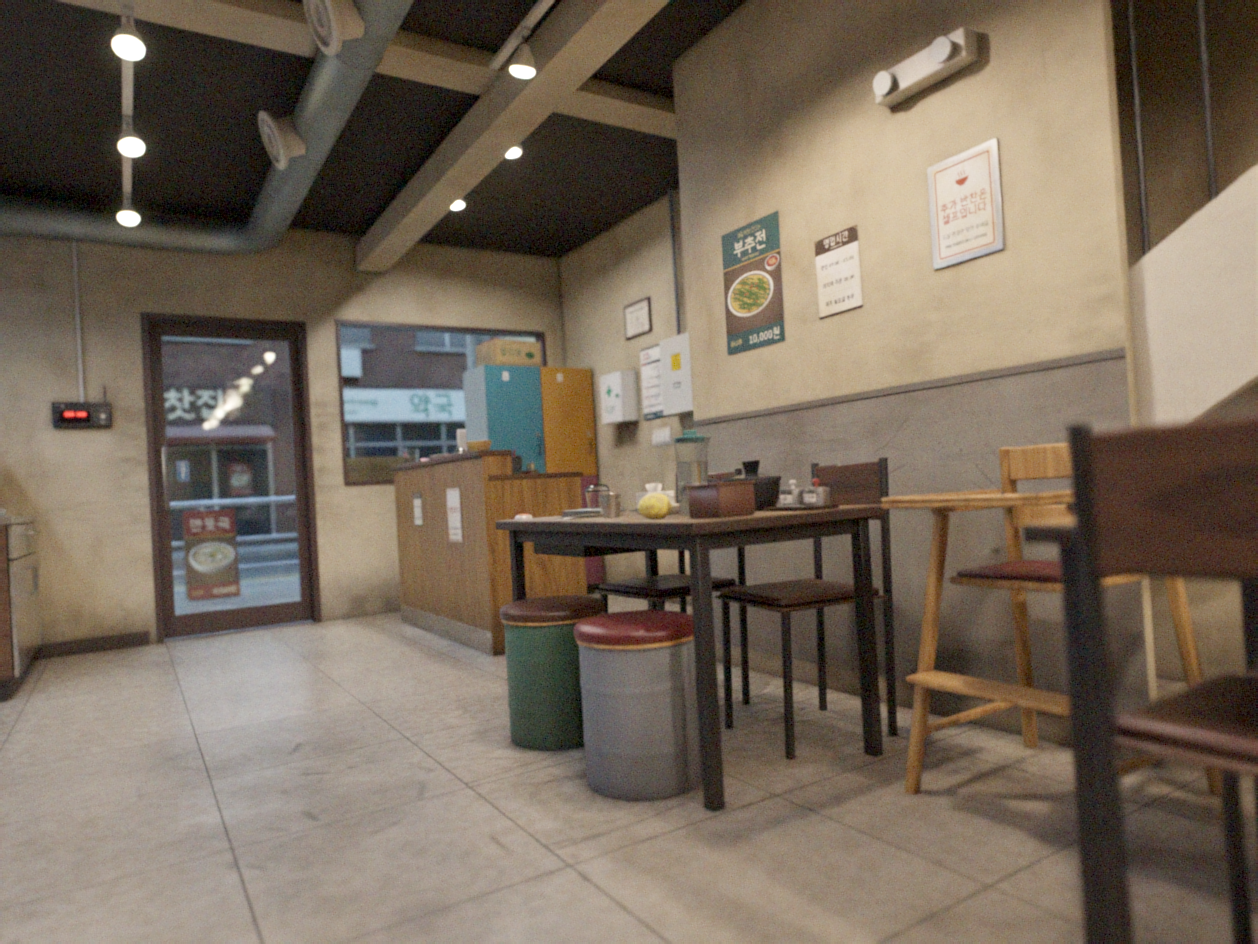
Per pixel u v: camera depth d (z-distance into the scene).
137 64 3.495
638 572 5.924
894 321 2.733
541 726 2.529
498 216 5.658
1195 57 2.763
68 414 4.871
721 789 1.994
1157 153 2.876
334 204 5.252
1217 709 1.091
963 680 1.912
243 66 3.560
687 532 1.959
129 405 5.077
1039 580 1.838
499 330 6.433
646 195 5.420
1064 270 2.237
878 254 2.778
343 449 5.751
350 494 5.774
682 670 2.121
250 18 3.086
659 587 2.774
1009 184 2.363
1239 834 1.260
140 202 5.028
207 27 3.127
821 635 2.793
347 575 5.739
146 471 5.111
